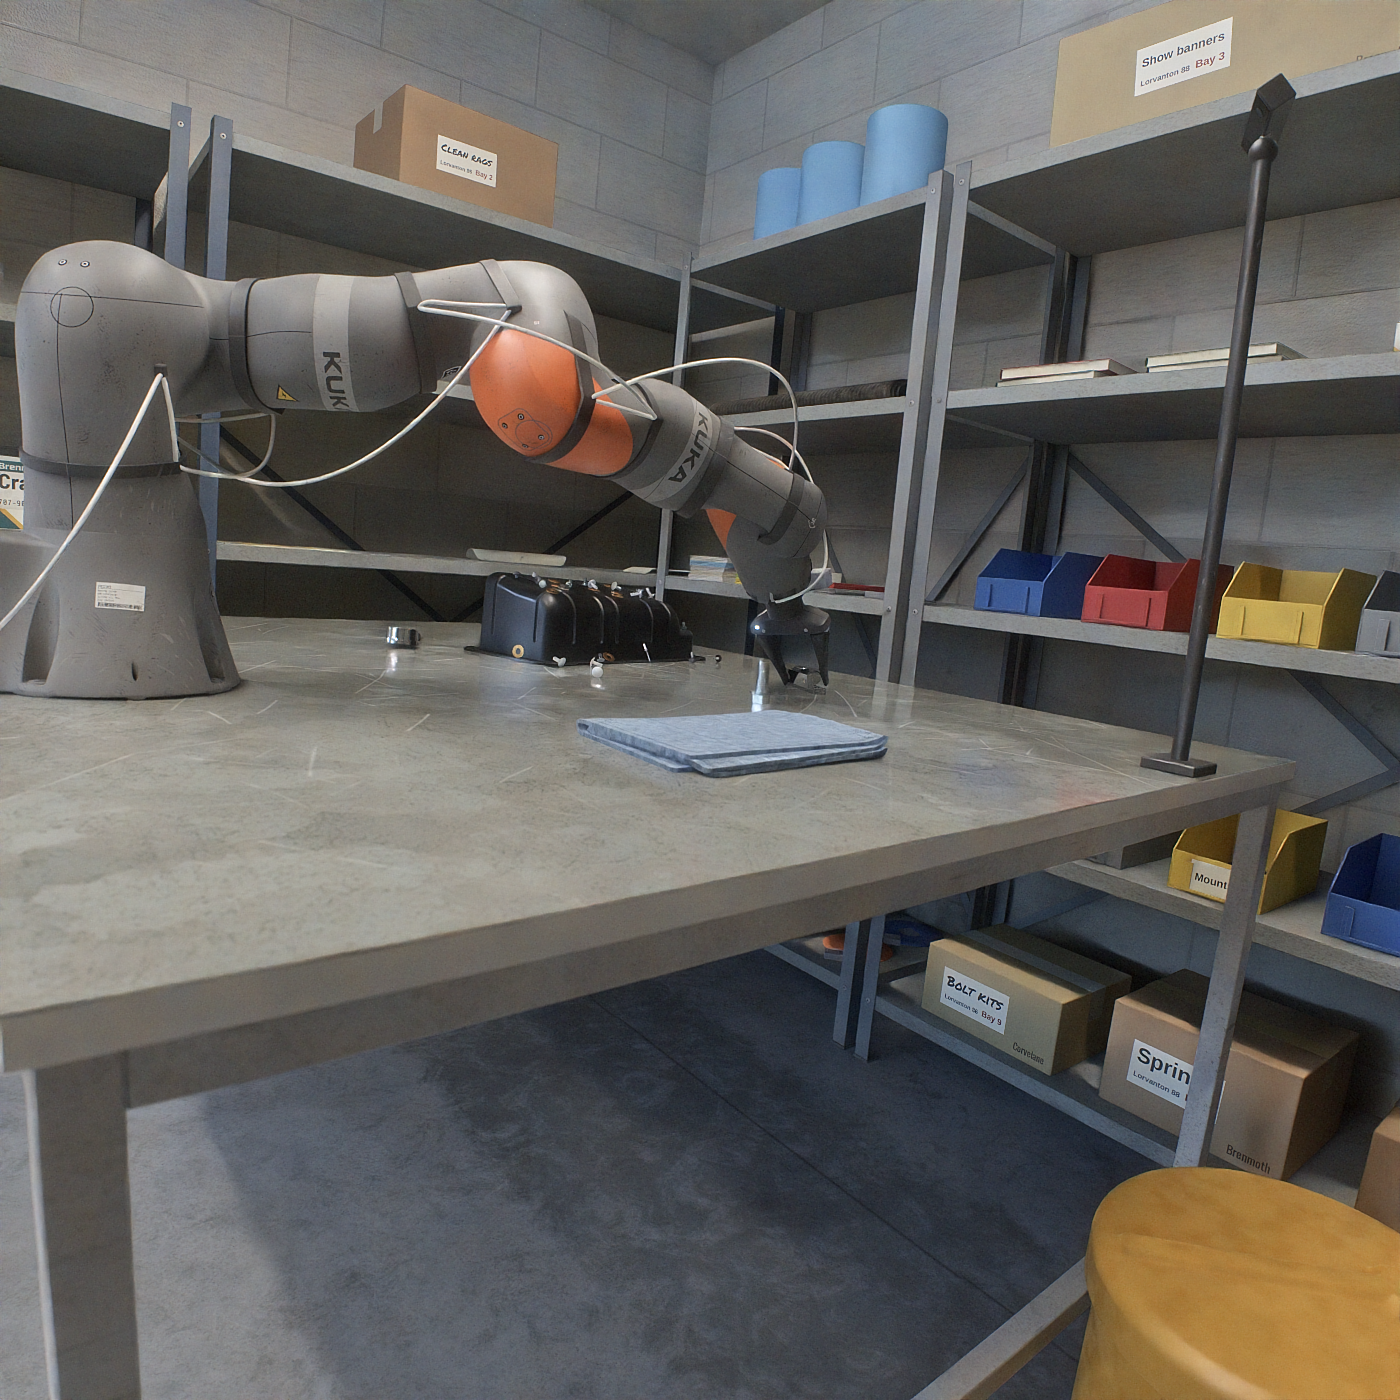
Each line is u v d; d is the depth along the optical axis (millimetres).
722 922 547
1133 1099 1522
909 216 1842
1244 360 936
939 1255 1370
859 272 2219
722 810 676
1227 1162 1401
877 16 2414
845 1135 1662
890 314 2413
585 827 604
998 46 2130
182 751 705
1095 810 807
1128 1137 1481
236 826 540
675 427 1065
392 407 2347
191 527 944
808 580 1323
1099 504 1976
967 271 2135
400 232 2195
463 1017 444
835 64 2538
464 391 2122
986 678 2210
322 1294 1191
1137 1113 1517
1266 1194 933
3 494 1741
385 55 2343
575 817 625
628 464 1051
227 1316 1137
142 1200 1323
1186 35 1395
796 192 2222
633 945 506
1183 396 1436
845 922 622
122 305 833
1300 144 1373
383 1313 1172
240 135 1755
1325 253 1615
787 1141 1630
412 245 2288
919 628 1798
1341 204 1558
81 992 333
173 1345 1083
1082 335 1975
